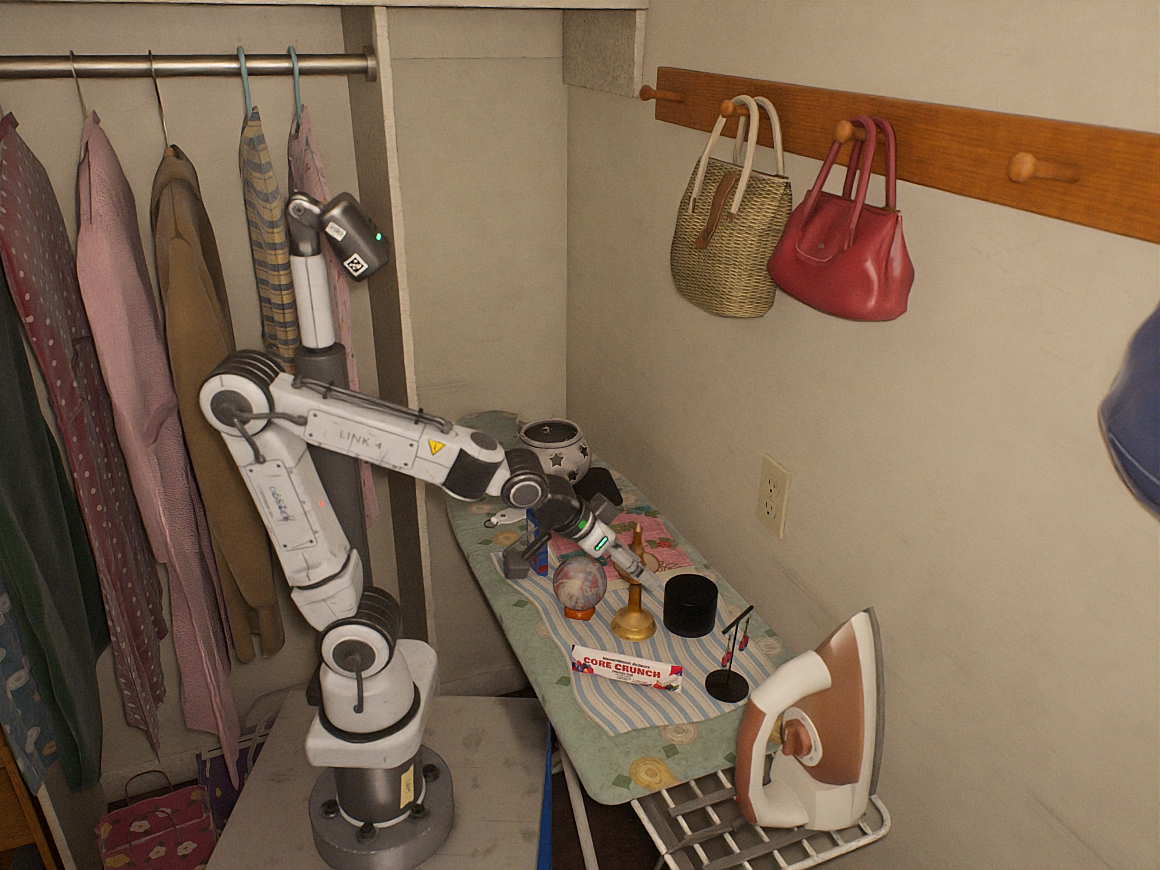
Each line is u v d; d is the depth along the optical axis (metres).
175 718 2.047
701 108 1.283
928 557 1.018
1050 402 0.828
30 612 1.293
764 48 1.149
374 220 1.570
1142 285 0.726
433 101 1.685
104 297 1.098
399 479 1.806
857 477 1.115
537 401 2.061
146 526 1.334
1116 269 0.745
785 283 1.021
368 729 0.934
